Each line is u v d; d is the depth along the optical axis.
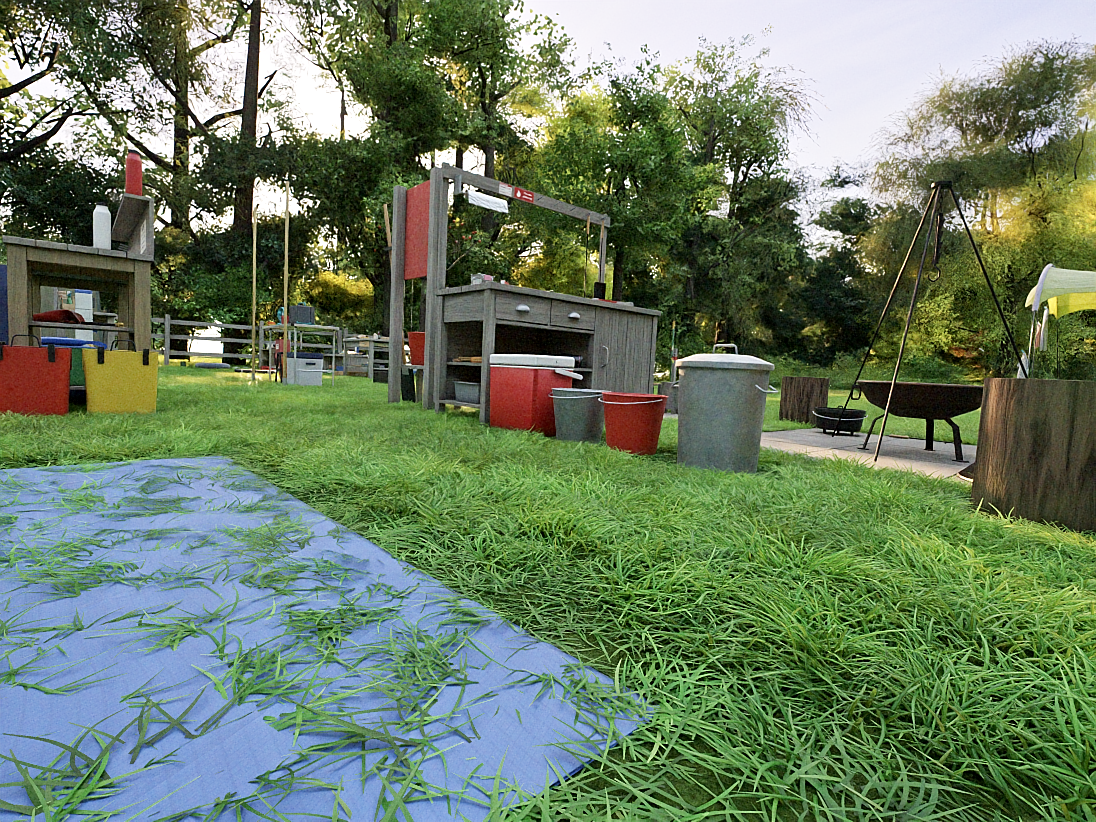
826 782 0.459
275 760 0.450
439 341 3.382
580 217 4.079
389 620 0.714
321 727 0.488
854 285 29.303
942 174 26.230
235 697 0.525
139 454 1.703
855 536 1.131
